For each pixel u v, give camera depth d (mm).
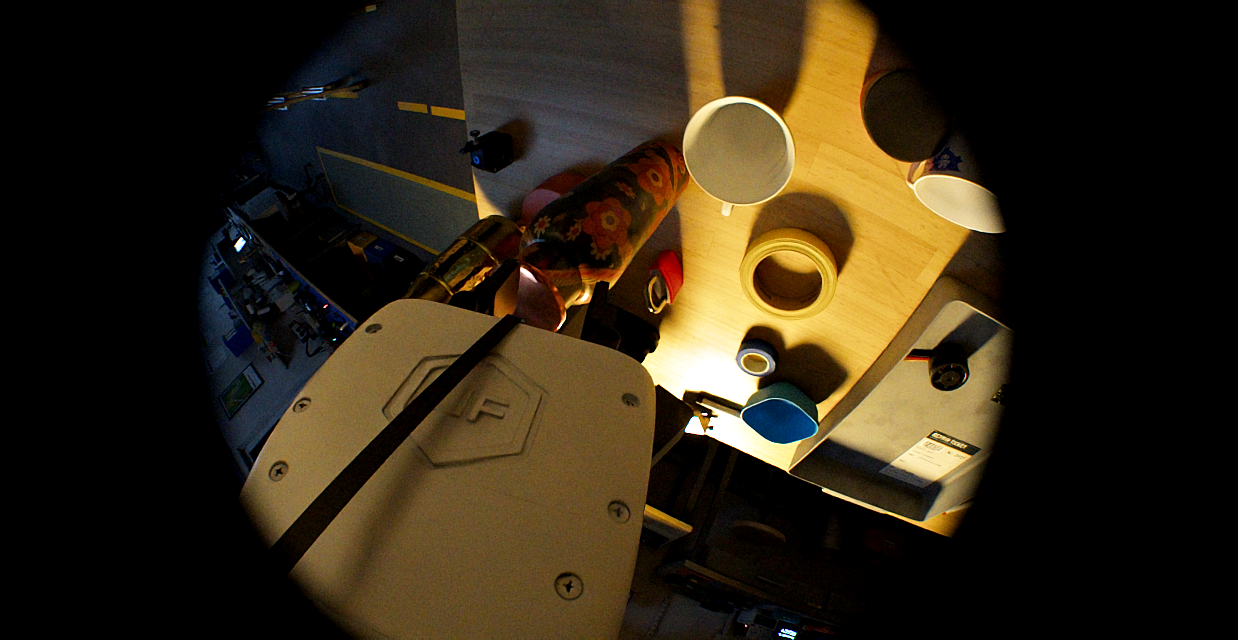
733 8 223
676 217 393
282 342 2748
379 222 2599
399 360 92
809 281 359
